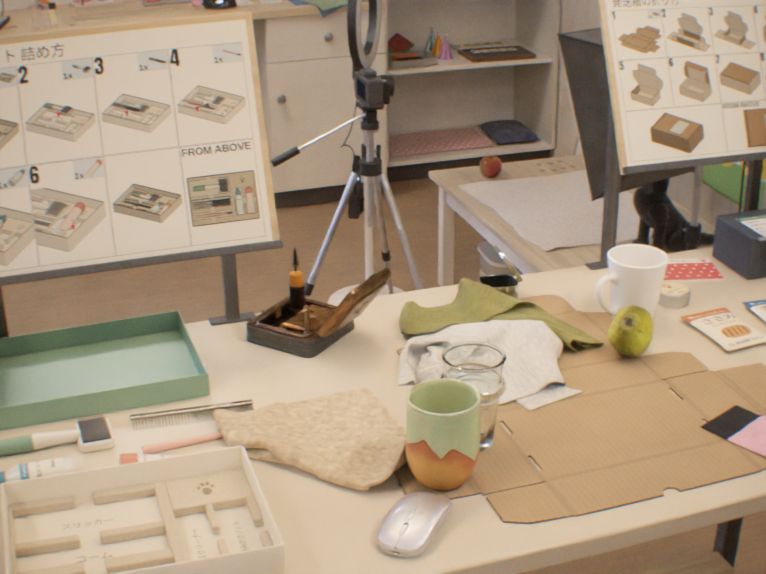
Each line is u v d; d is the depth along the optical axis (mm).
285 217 4371
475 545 1214
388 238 4161
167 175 1514
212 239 1532
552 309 1735
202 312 3622
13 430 1437
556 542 1215
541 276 1854
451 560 1191
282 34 4146
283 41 4158
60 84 1473
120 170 1497
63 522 1245
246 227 1544
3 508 1200
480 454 1373
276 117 4264
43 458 1377
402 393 1517
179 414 1474
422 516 1222
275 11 4089
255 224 1547
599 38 2547
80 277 3887
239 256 4031
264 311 1692
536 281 1837
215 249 1520
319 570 1179
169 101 1512
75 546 1200
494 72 5046
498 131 4855
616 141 1696
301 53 4196
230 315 1712
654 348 1619
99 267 1479
